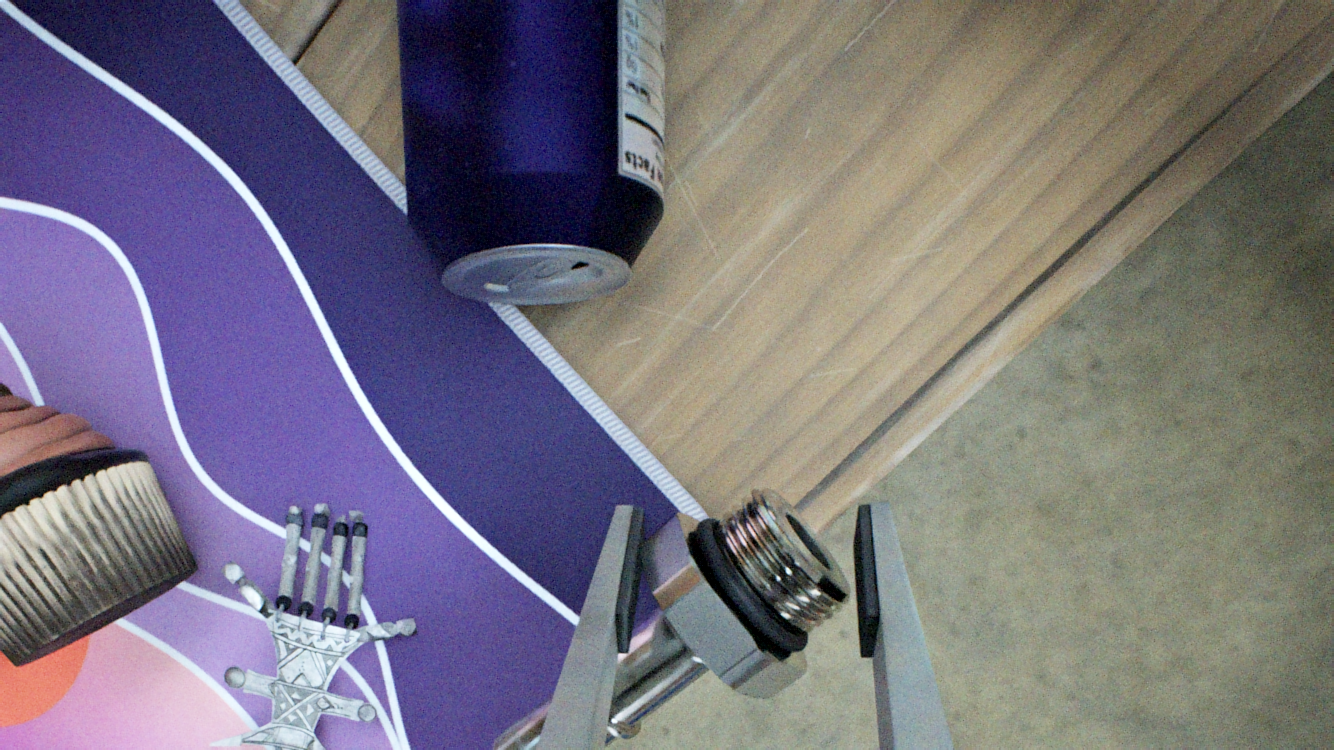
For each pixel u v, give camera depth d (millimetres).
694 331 276
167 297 301
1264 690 1070
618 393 283
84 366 309
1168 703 1089
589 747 155
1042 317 260
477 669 299
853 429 272
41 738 331
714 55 266
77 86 297
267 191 291
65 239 304
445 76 225
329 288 291
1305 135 1005
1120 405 1057
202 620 314
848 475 274
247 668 314
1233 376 1036
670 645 196
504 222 230
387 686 305
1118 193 253
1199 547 1062
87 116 298
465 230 234
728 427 278
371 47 282
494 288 264
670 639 196
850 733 1157
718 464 280
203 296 299
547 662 295
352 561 297
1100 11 250
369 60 283
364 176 285
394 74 282
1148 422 1055
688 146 270
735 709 1179
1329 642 1054
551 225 230
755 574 182
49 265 307
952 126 258
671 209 273
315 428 298
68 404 312
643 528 201
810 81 262
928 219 262
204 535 310
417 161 235
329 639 293
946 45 256
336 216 288
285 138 287
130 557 269
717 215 271
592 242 235
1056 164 255
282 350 296
